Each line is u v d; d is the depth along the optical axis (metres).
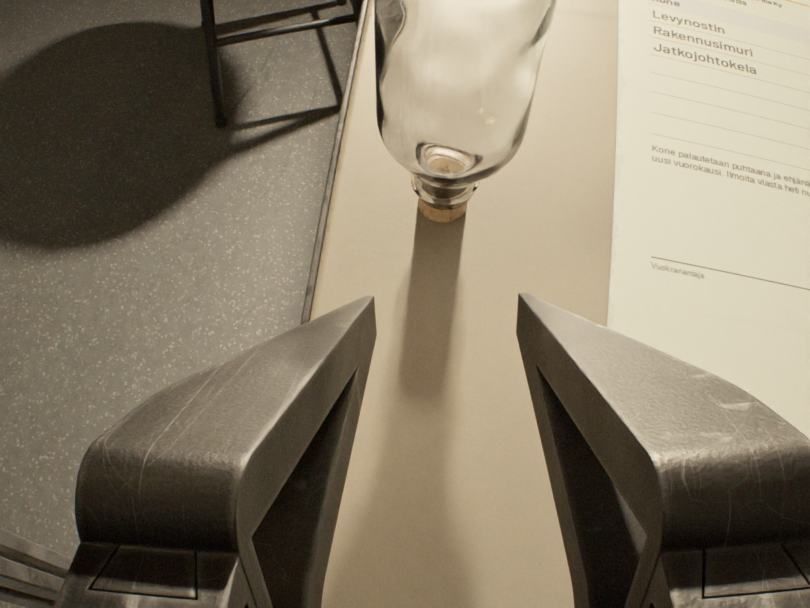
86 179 1.333
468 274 0.206
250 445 0.078
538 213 0.217
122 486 0.073
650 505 0.073
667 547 0.071
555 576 0.166
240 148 1.377
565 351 0.107
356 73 0.244
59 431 1.091
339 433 0.121
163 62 1.492
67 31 1.544
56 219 1.286
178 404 0.088
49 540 1.007
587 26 0.260
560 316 0.125
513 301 0.202
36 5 1.595
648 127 0.235
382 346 0.194
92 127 1.398
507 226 0.214
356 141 0.228
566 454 0.116
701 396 0.086
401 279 0.204
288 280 1.239
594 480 0.113
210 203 1.312
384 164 0.224
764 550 0.070
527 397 0.188
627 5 0.267
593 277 0.207
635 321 0.199
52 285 1.218
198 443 0.078
